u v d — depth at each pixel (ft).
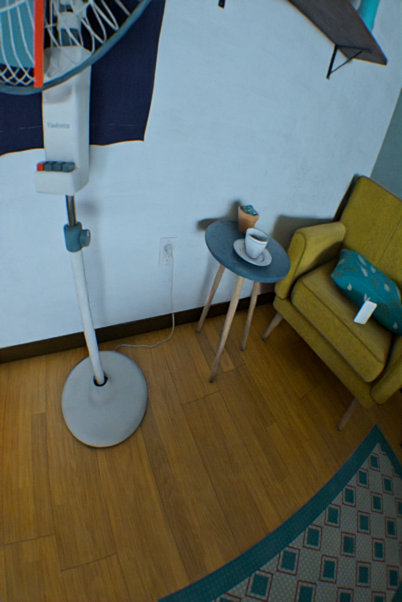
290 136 2.751
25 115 1.145
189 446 2.565
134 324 3.331
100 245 2.413
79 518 1.674
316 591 1.573
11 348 2.371
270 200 3.282
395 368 2.203
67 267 2.327
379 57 1.752
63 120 0.946
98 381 2.403
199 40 1.630
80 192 1.969
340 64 2.308
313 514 2.203
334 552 1.878
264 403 3.225
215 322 4.126
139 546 1.688
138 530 1.791
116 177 2.084
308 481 2.508
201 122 2.163
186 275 3.351
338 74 2.401
